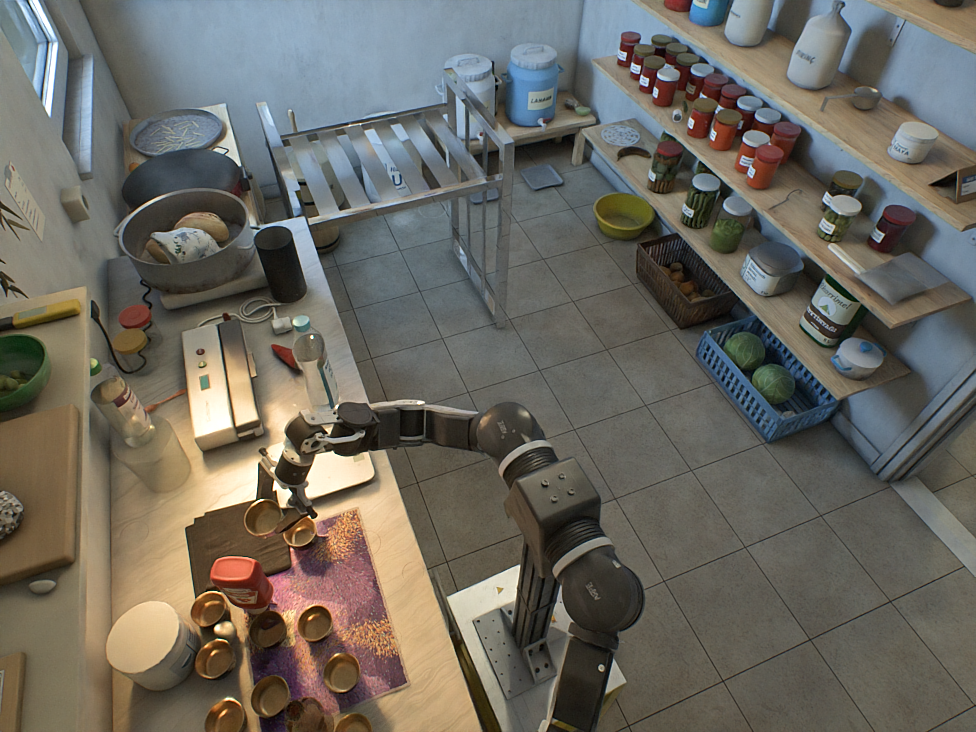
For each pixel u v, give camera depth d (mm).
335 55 3134
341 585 1251
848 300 2048
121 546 1305
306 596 1236
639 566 2162
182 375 1604
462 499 2327
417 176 2291
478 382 2689
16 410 892
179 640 1085
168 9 2738
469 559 2177
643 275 3048
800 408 2602
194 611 1188
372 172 2307
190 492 1386
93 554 1217
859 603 2081
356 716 1072
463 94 2408
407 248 3270
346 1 2976
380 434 1135
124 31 2736
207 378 1514
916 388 2150
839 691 1908
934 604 2079
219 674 1108
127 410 1373
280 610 1218
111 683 1135
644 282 3066
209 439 1422
